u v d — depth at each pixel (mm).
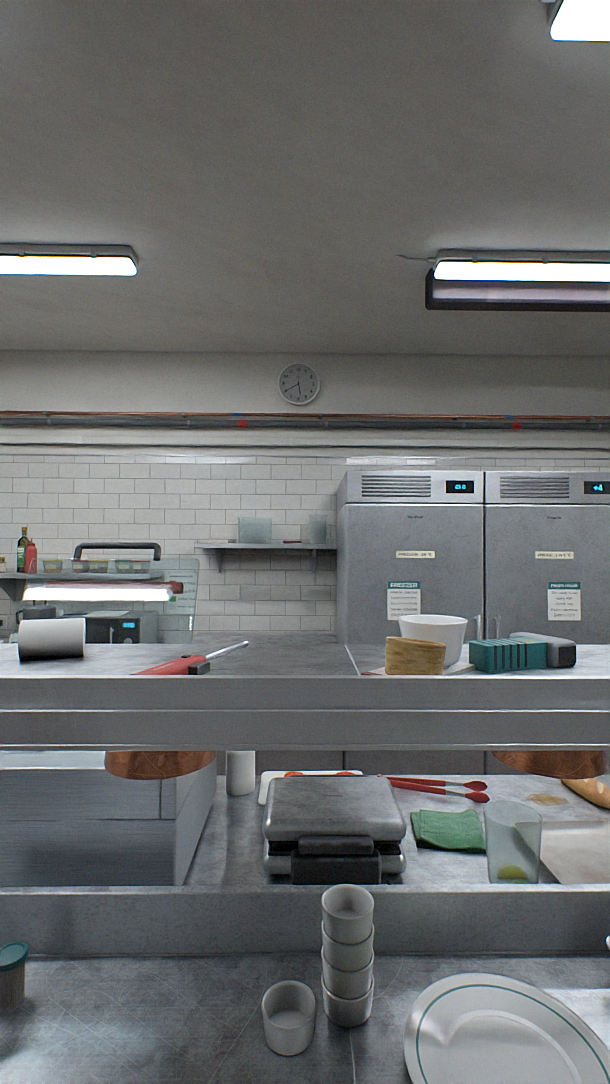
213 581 3408
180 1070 666
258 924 863
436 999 756
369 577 2686
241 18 1289
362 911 785
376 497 2700
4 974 752
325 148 1702
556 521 2708
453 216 2044
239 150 1713
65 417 3422
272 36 1333
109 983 800
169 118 1587
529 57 1387
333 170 1800
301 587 3416
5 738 475
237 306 2802
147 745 477
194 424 3363
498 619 2631
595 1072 654
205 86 1478
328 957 742
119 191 1911
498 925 869
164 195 1931
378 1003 767
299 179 1845
